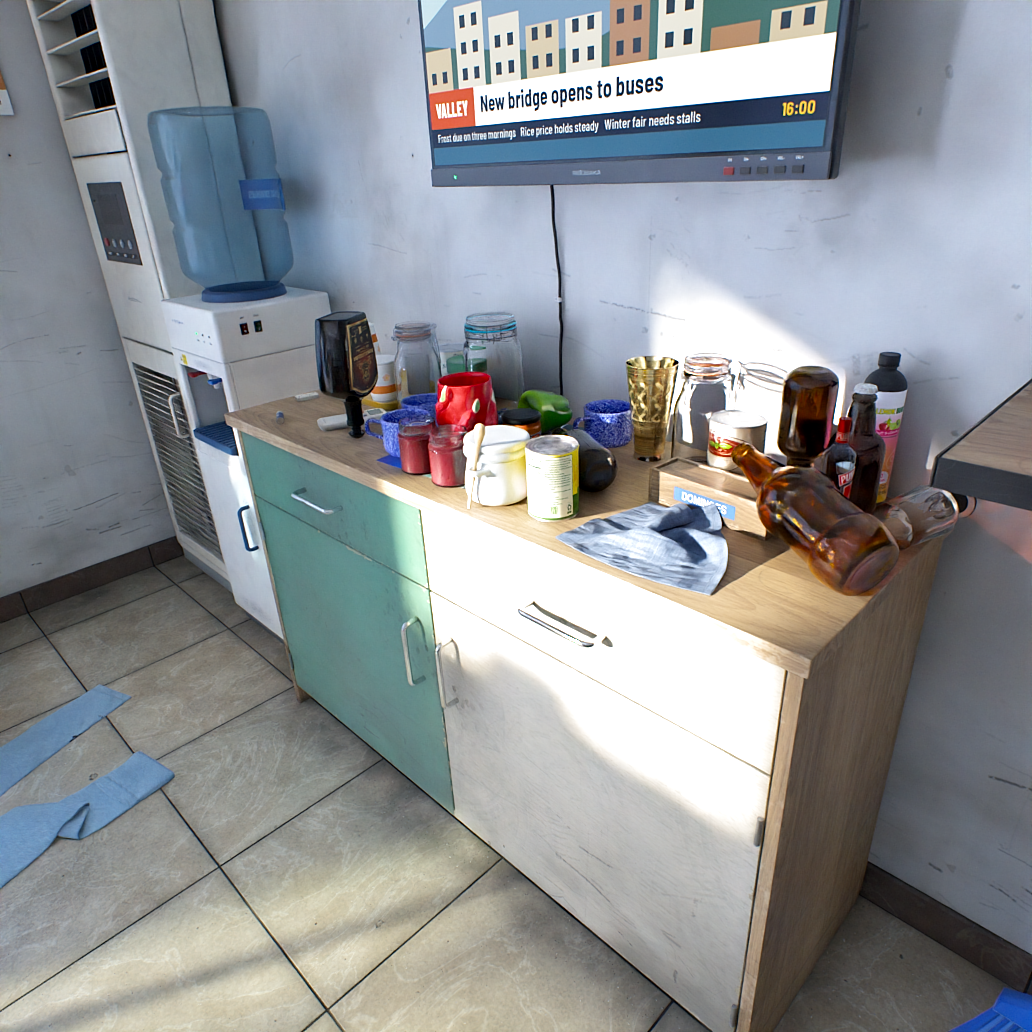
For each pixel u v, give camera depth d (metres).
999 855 1.138
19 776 1.709
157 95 1.790
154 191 1.844
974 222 0.883
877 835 1.287
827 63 0.818
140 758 1.728
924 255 0.932
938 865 1.221
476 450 1.040
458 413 1.179
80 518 2.409
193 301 1.822
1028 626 0.995
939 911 1.238
